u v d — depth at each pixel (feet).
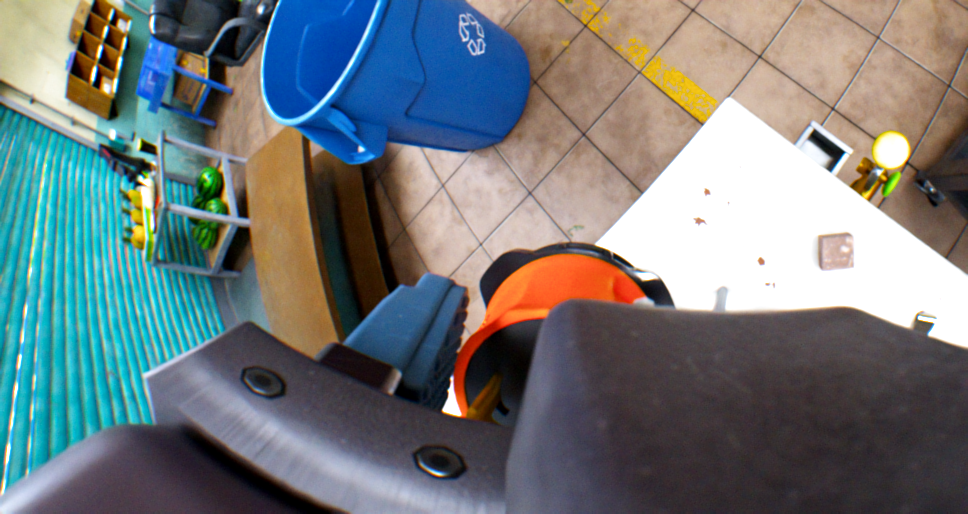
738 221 1.107
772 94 3.811
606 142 4.105
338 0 3.687
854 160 3.251
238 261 4.781
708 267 1.064
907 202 2.887
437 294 0.185
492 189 4.209
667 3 4.661
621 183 3.850
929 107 3.200
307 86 3.089
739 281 1.015
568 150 4.185
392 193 4.557
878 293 0.855
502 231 3.935
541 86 4.655
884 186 1.310
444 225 4.144
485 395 0.167
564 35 4.889
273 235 3.122
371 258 3.621
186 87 6.182
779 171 1.141
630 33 4.627
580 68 4.612
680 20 4.510
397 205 4.449
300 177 3.375
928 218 2.736
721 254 1.073
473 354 0.215
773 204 1.099
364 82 2.427
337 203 4.123
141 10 6.193
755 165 1.174
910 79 3.391
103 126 3.228
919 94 3.293
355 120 2.564
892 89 3.417
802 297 0.931
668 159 3.830
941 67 3.318
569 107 4.422
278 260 2.938
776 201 1.100
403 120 2.937
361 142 2.500
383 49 2.511
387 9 2.536
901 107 3.308
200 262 4.056
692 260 1.089
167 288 2.568
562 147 4.221
